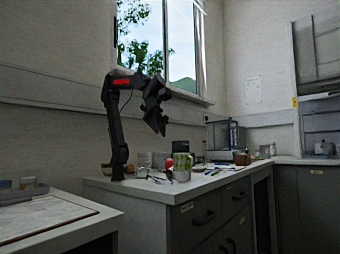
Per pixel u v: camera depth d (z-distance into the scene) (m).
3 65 0.846
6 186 0.640
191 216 0.742
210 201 0.866
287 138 2.319
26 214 0.461
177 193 0.638
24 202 0.572
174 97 1.867
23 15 0.951
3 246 0.319
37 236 0.352
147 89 0.818
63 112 1.064
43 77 0.961
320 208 1.563
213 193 0.893
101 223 0.421
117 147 0.921
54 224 0.391
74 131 1.103
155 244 0.680
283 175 1.754
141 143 1.494
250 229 1.241
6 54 0.888
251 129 2.613
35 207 0.516
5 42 0.888
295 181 1.690
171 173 0.928
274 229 1.695
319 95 1.633
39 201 0.577
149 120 0.768
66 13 1.115
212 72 2.560
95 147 1.196
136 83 0.856
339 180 1.493
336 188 1.503
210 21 2.625
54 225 0.388
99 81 1.250
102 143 1.235
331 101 1.978
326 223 1.533
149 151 1.554
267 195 1.811
